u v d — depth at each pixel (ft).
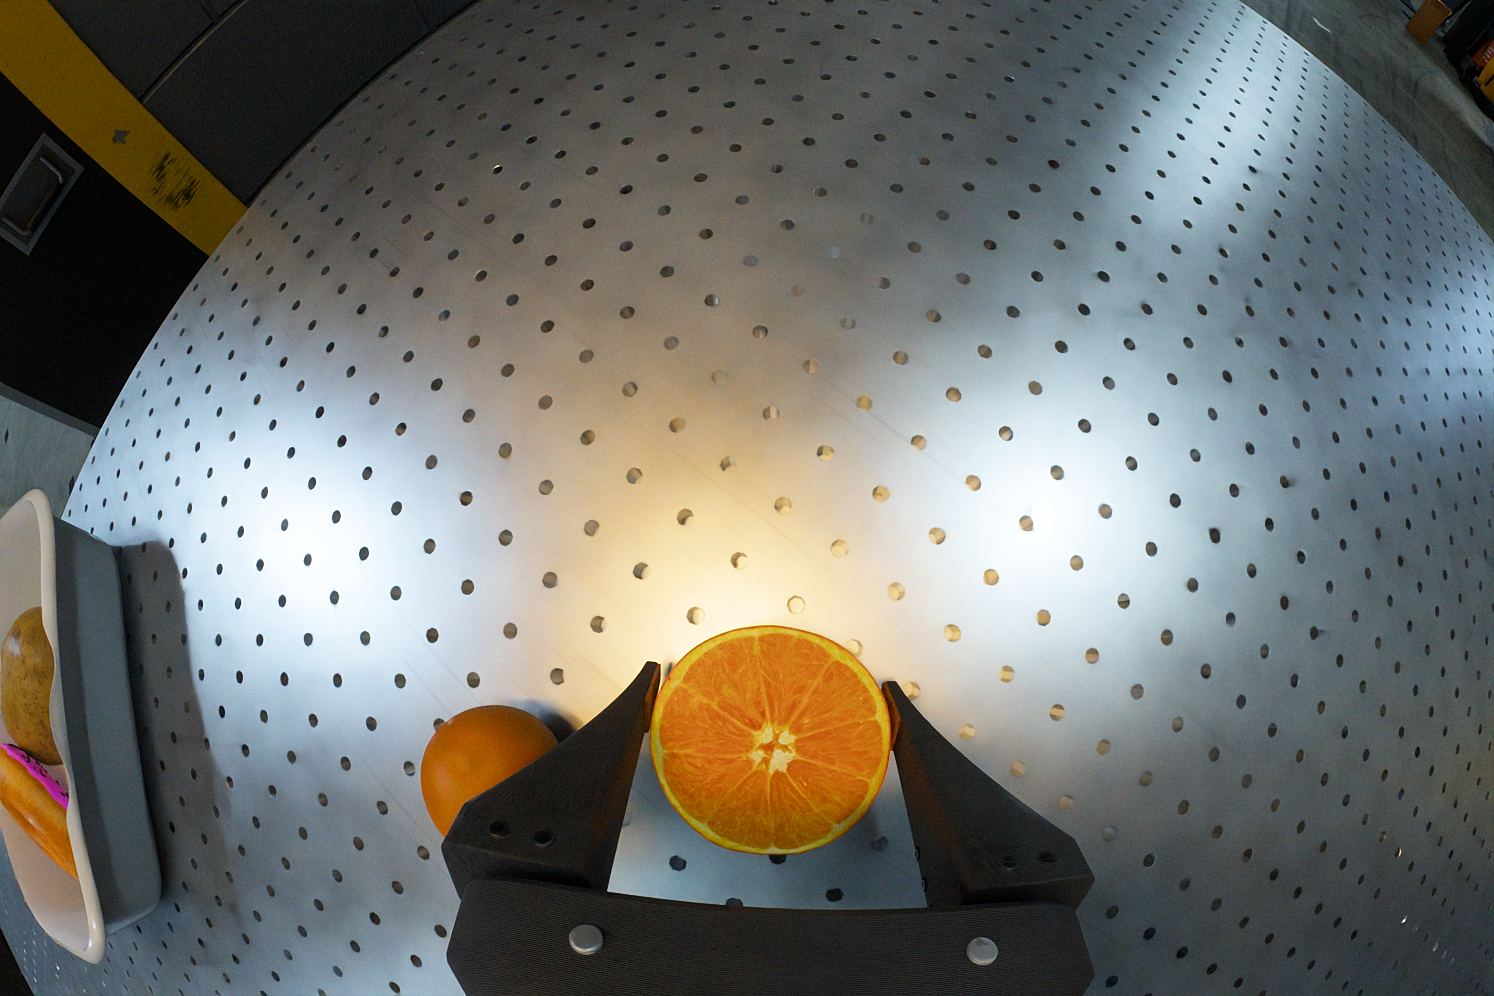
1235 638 0.639
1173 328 0.749
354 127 0.915
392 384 0.751
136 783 0.556
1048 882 0.325
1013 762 0.617
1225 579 0.659
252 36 1.067
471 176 0.846
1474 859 0.480
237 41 1.031
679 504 0.699
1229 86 0.915
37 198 0.984
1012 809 0.399
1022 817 0.389
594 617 0.669
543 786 0.375
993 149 0.832
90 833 0.403
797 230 0.791
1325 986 0.476
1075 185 0.814
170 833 0.572
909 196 0.805
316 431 0.738
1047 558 0.674
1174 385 0.736
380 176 0.864
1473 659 0.592
